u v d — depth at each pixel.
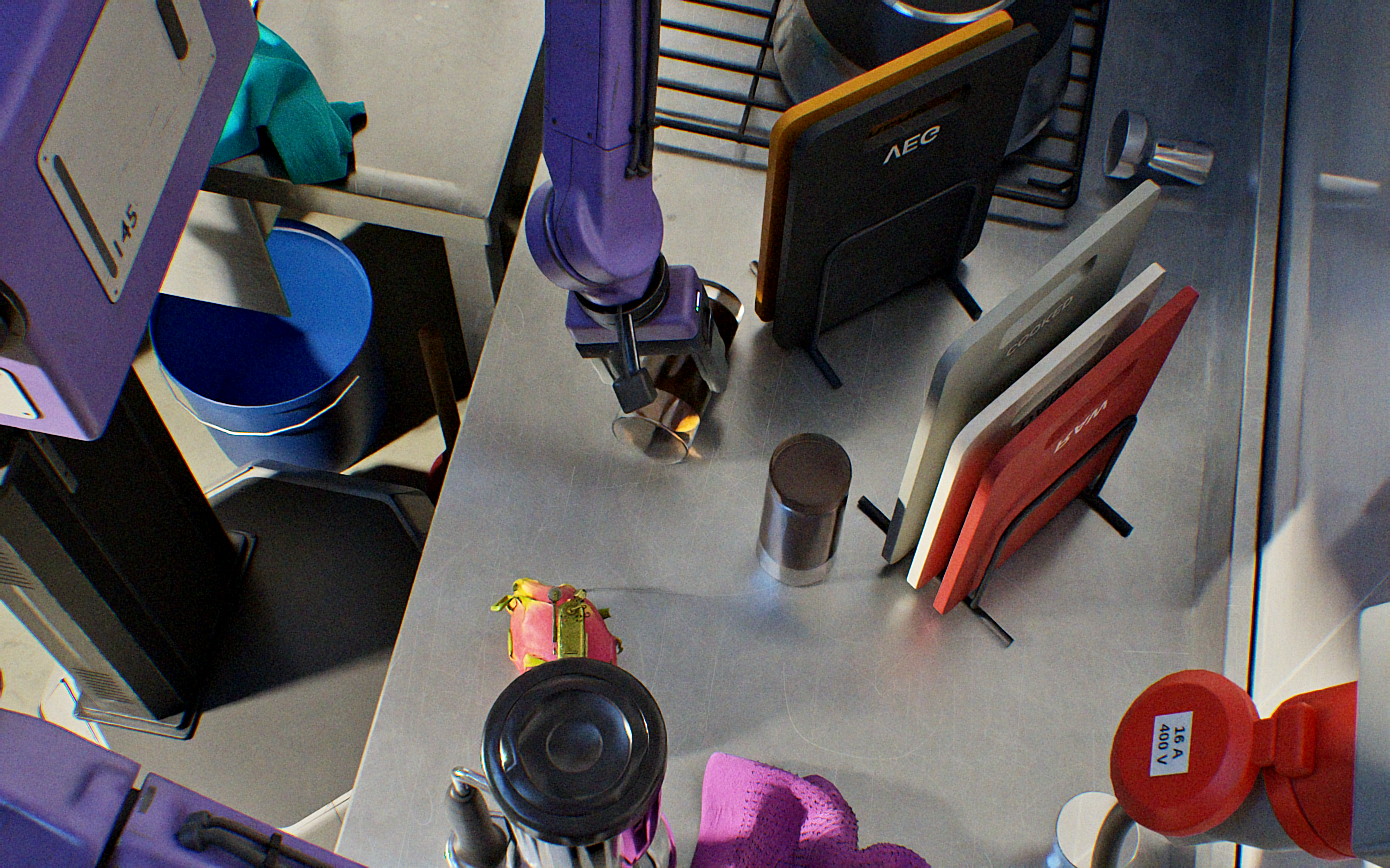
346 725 1.881
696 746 1.271
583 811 0.861
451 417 2.081
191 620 1.830
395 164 1.476
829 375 1.401
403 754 1.257
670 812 1.249
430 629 1.299
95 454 1.510
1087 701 1.302
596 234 1.129
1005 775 1.274
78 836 0.621
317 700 1.891
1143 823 0.698
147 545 1.668
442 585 1.315
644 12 1.075
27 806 0.624
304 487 1.998
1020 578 1.341
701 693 1.289
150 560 1.683
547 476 1.358
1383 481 1.012
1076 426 1.160
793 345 1.419
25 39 0.899
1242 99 1.514
